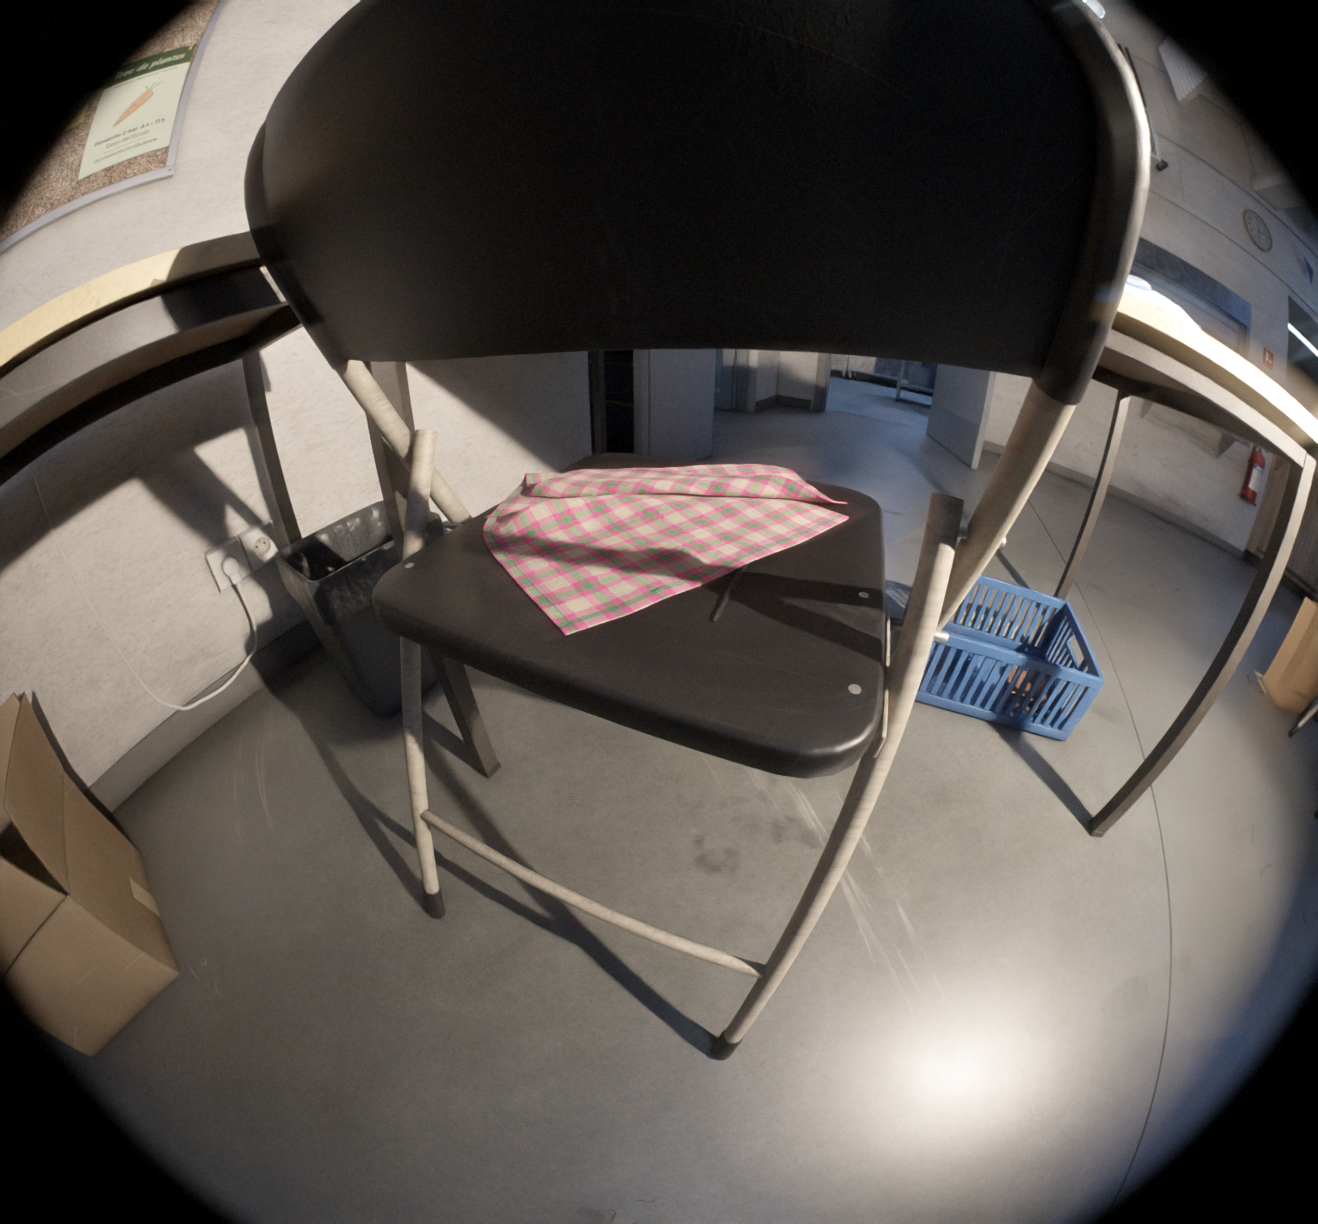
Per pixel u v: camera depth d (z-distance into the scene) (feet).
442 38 0.181
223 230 1.273
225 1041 0.671
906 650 0.773
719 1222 0.491
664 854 1.889
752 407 10.326
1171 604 3.631
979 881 1.602
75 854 0.580
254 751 2.106
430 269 0.503
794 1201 0.540
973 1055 0.910
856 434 9.041
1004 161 0.213
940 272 0.351
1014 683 2.243
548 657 0.819
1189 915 0.919
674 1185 0.653
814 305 0.435
